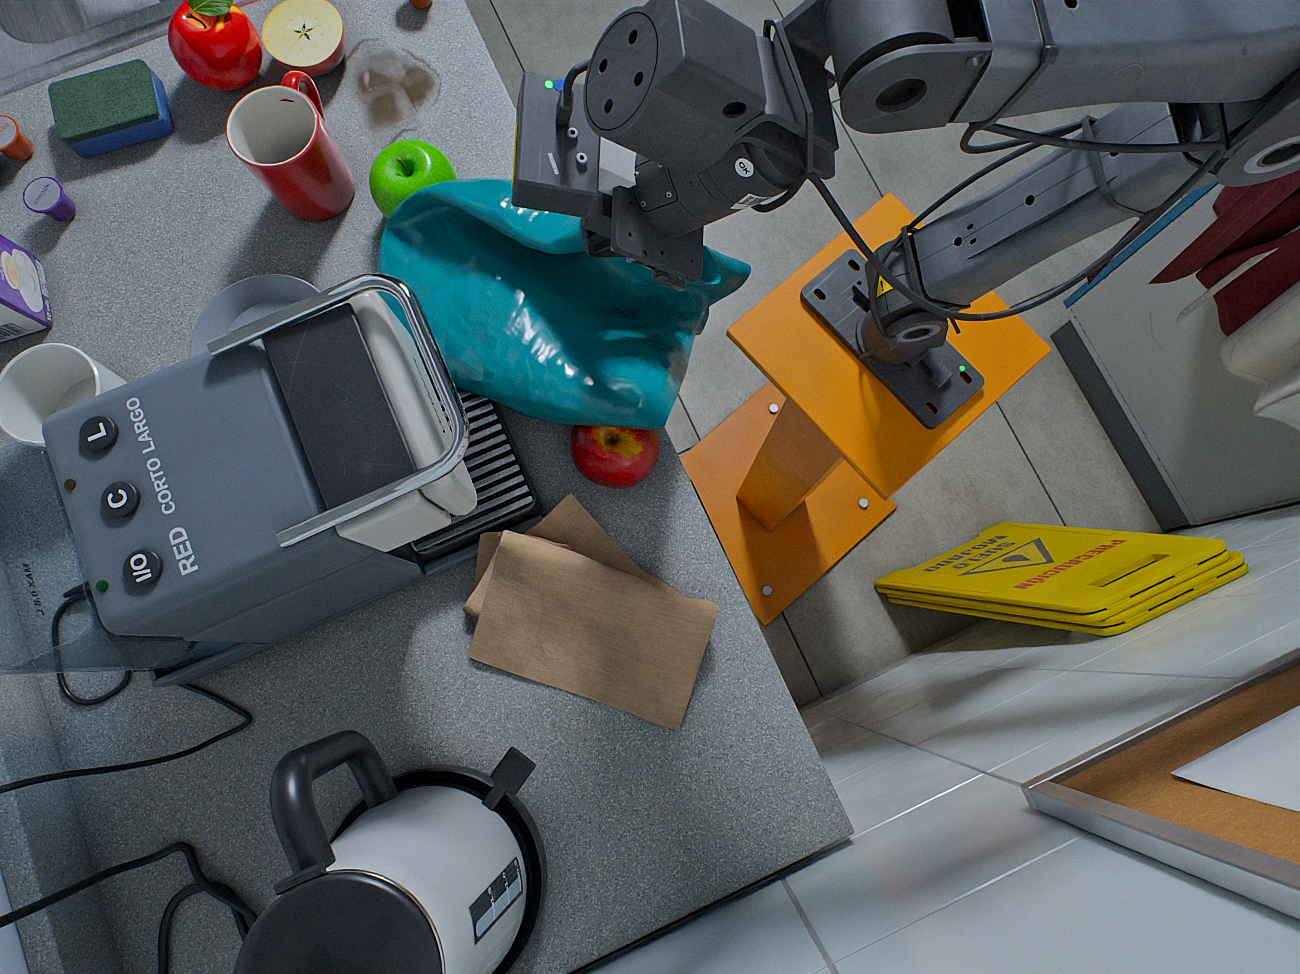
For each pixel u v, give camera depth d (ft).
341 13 2.693
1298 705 1.687
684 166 1.368
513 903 1.929
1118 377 5.101
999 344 2.614
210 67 2.460
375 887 1.503
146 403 1.628
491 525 2.226
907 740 3.059
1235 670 2.196
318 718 2.254
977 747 2.570
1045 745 2.295
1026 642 3.872
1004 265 1.940
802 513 5.319
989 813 1.989
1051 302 5.651
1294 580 2.813
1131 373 4.975
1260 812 1.344
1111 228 5.760
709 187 1.488
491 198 2.159
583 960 2.134
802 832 2.196
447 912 1.584
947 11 1.230
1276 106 1.368
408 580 2.221
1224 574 3.223
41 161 2.587
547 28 6.077
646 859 2.182
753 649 2.290
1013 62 1.214
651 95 1.211
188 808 2.207
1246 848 1.221
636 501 2.373
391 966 1.465
